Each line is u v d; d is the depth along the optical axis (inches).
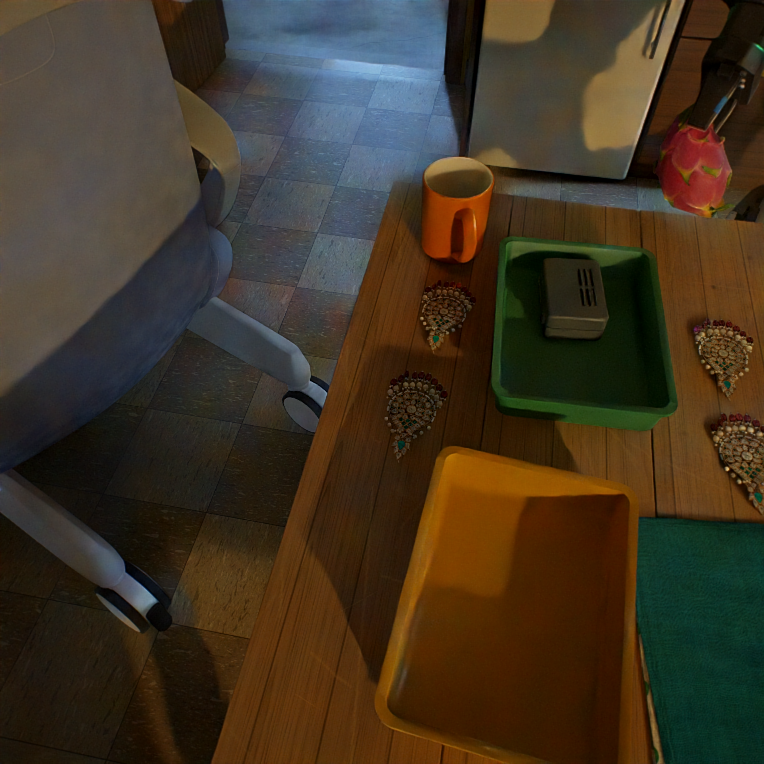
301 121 92.08
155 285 45.66
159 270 45.20
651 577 22.24
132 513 55.88
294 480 57.81
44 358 40.68
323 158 86.85
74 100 32.90
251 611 50.91
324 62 101.89
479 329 29.19
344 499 24.11
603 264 30.33
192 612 50.87
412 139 89.54
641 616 21.46
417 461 25.09
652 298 28.07
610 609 21.13
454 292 30.32
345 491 24.31
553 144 79.35
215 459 59.08
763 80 70.45
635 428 25.63
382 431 25.91
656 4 66.25
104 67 33.65
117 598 46.73
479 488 24.14
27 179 32.82
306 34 107.24
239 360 66.03
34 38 29.72
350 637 21.16
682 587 22.04
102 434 60.67
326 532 23.33
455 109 94.03
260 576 52.58
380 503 24.02
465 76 96.87
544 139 79.08
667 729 19.49
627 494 22.28
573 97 74.67
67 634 49.91
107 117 35.04
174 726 46.15
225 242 51.94
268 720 19.72
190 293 51.07
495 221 33.68
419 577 21.19
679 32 69.11
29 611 50.95
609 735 18.53
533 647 20.84
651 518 23.59
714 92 28.21
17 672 48.32
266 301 71.02
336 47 104.72
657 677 20.35
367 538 23.19
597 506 23.25
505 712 19.72
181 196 43.76
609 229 33.30
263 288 72.21
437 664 20.52
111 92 34.63
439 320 29.35
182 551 53.84
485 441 25.65
